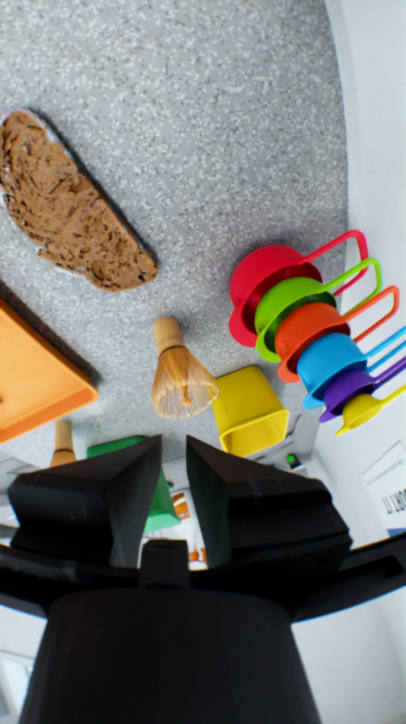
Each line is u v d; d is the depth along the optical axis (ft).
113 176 0.582
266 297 0.743
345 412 0.577
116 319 0.918
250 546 0.166
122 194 0.624
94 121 0.465
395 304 0.650
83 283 0.780
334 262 0.995
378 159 0.593
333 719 1.078
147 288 0.865
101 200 0.582
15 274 0.677
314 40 0.377
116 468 0.240
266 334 0.883
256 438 1.488
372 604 2.088
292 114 0.549
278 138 0.600
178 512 2.553
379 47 0.308
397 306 0.657
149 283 0.853
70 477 0.201
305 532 0.175
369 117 0.516
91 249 0.666
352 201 0.792
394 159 0.536
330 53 0.407
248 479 0.219
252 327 0.943
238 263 0.890
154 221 0.707
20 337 0.830
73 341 0.928
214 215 0.741
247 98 0.502
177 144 0.564
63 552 0.176
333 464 2.524
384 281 0.867
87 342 0.952
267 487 0.206
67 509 0.189
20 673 2.147
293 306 0.881
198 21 0.326
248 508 0.198
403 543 0.201
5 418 1.109
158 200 0.665
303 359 0.656
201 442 0.386
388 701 0.996
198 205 0.706
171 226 0.733
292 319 0.682
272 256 0.764
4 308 0.694
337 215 0.833
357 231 0.687
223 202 0.717
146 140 0.537
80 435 1.398
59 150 0.459
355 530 2.370
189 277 0.880
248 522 0.190
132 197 0.638
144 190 0.634
